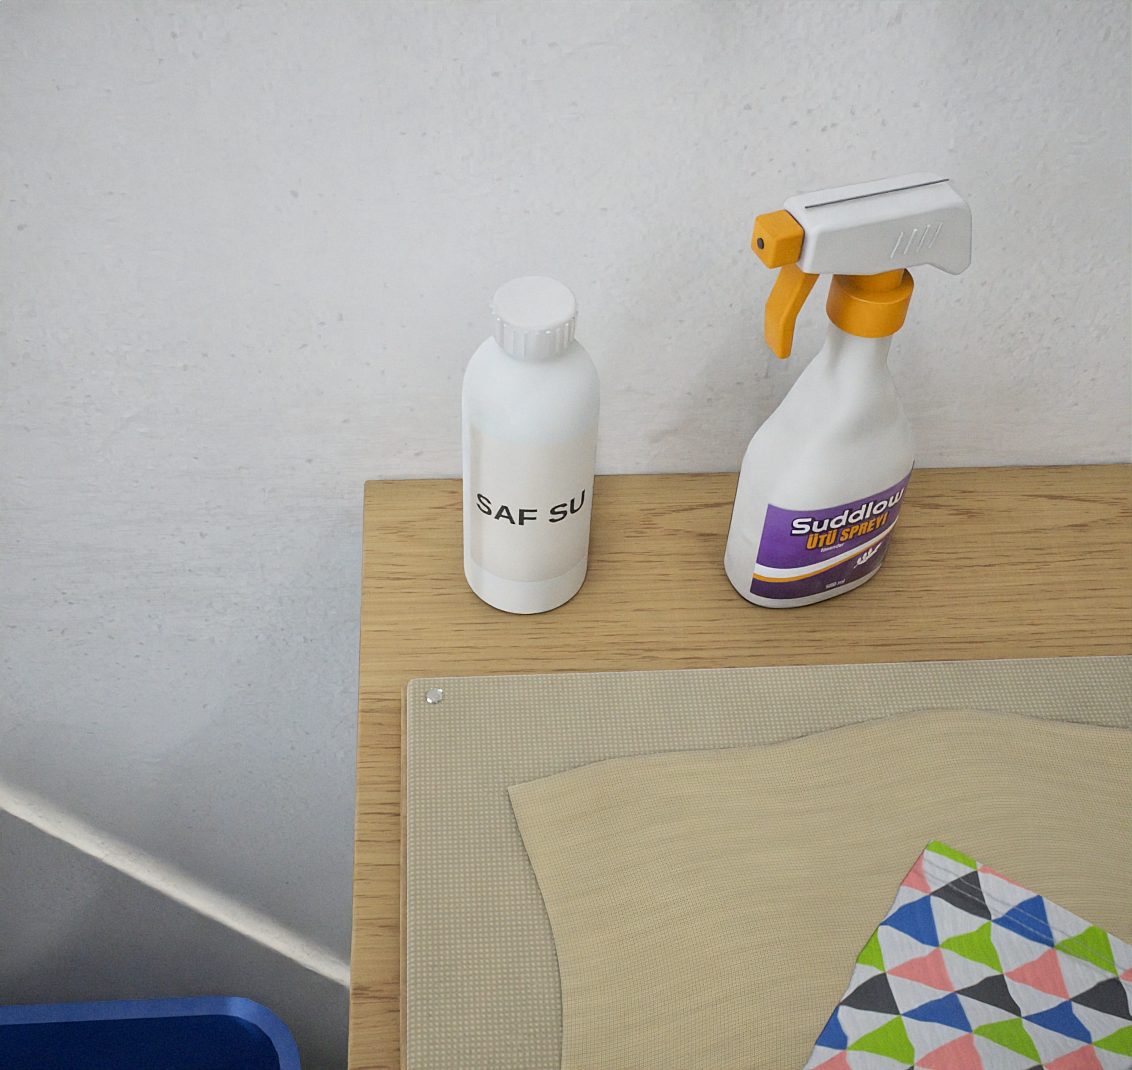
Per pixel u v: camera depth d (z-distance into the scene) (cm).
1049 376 74.5
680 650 69.4
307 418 73.0
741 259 67.6
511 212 64.7
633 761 62.2
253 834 101.4
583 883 58.4
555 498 64.5
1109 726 64.8
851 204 56.2
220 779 96.1
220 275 66.1
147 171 61.8
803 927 57.5
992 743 63.8
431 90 60.0
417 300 68.0
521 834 59.8
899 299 59.2
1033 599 72.5
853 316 59.7
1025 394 75.3
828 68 60.6
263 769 95.6
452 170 62.9
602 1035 54.2
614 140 62.4
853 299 59.2
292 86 59.4
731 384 73.3
